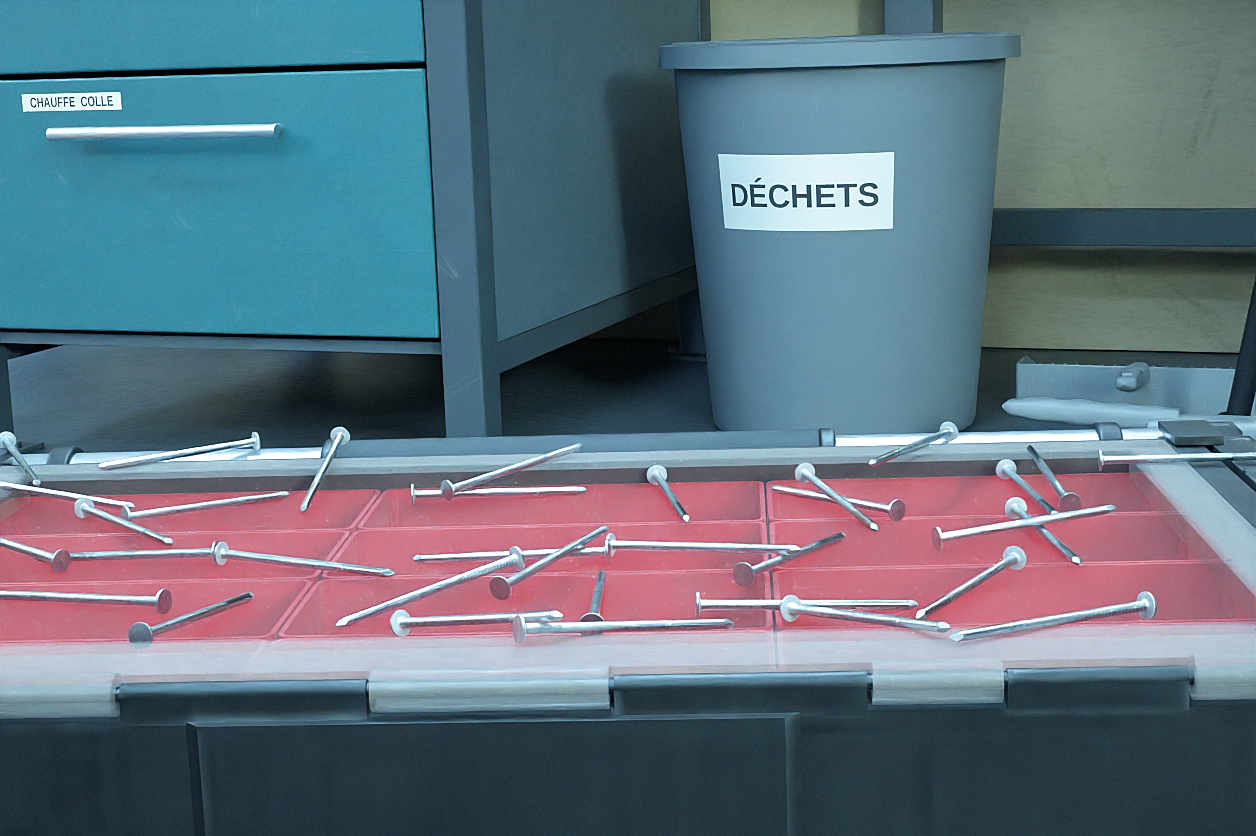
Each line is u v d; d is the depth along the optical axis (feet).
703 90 6.148
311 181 5.948
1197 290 7.652
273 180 5.992
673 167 7.474
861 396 6.157
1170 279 7.678
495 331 5.956
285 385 7.696
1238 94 7.465
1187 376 6.519
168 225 6.147
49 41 6.167
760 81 5.974
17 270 6.370
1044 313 7.868
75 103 6.176
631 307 7.105
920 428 6.237
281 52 5.901
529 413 6.967
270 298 6.073
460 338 5.879
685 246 7.637
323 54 5.855
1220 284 7.618
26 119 6.250
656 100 7.271
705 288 6.406
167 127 5.924
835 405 6.169
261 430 6.832
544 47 6.270
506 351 6.079
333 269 5.979
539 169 6.265
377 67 8.270
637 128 7.092
